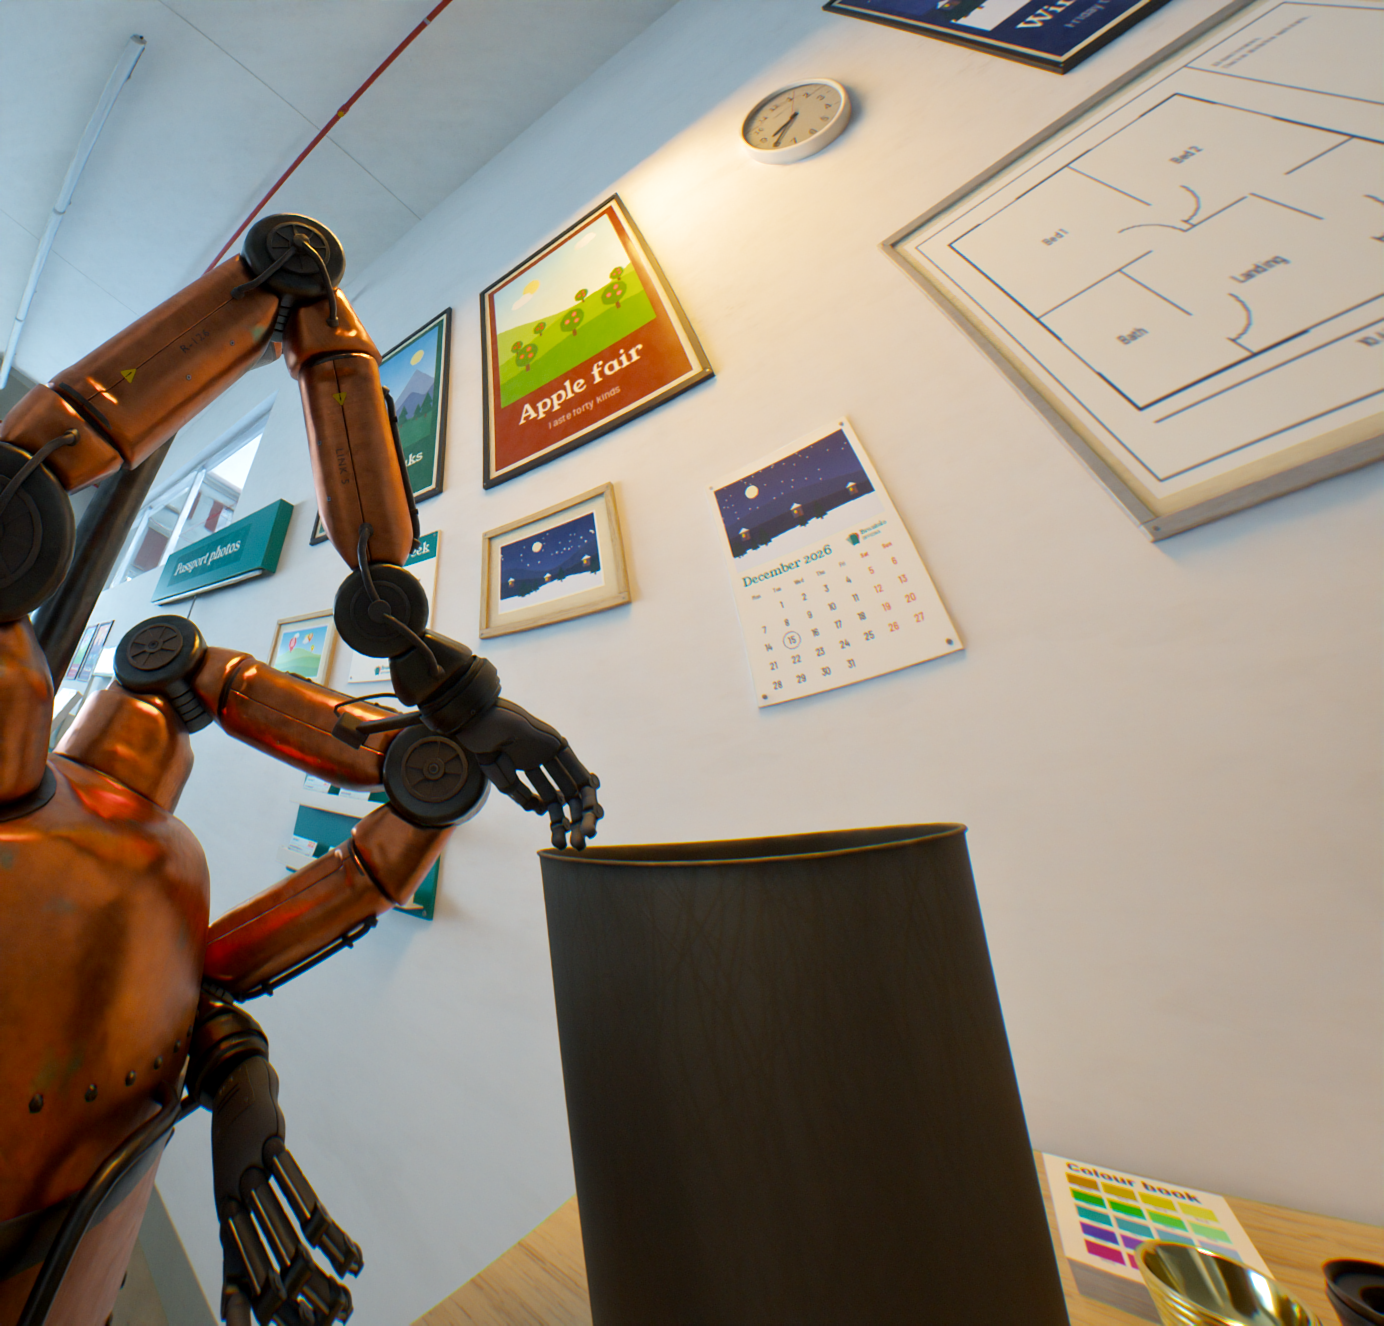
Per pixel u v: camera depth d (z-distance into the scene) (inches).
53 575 9.91
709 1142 2.76
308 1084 18.33
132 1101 4.46
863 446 23.87
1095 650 9.14
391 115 111.86
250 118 117.74
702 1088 3.31
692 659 25.71
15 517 9.81
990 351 18.39
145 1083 4.86
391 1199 10.99
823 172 36.74
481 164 115.53
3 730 7.86
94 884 6.91
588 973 5.87
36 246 156.66
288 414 118.51
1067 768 8.04
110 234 148.11
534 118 105.73
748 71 53.53
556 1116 11.22
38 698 8.96
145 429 13.14
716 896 5.35
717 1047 3.62
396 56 98.85
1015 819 8.48
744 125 47.64
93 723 14.85
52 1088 3.78
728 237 43.99
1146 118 13.03
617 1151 3.29
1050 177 17.78
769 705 19.97
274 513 84.08
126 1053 4.93
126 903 7.07
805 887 4.63
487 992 18.22
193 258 148.83
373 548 13.61
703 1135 2.86
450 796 12.49
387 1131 14.00
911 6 32.86
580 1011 5.46
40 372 204.36
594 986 5.59
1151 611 8.07
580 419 47.56
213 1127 5.12
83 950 5.75
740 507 29.18
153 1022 5.76
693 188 52.25
